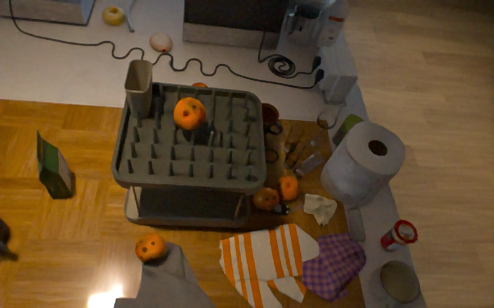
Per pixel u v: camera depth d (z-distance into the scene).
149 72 0.876
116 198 0.994
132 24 1.416
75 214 0.950
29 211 0.935
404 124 2.624
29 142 1.048
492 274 2.048
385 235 1.015
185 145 0.864
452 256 2.072
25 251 0.879
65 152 1.049
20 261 0.864
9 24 1.306
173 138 0.837
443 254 2.070
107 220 0.955
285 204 1.070
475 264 2.067
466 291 1.964
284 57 1.444
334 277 0.930
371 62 2.975
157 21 1.450
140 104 0.830
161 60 1.329
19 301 0.816
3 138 1.042
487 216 2.275
